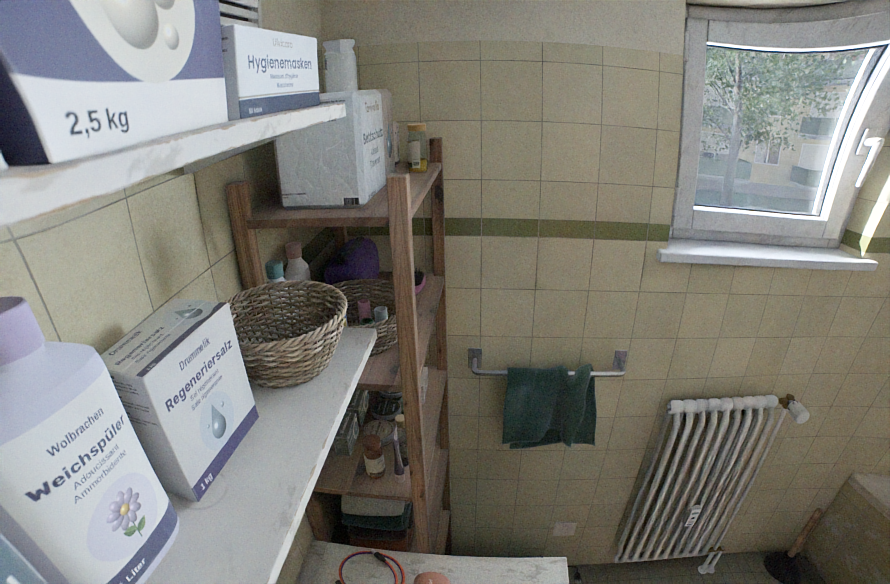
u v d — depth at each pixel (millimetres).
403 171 1015
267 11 744
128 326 472
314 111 446
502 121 1090
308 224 695
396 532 1098
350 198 716
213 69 311
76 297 389
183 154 242
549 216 1180
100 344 423
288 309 707
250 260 729
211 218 652
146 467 336
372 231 1245
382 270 1291
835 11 945
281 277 813
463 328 1344
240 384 500
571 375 1286
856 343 1230
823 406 1348
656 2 913
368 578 935
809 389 1323
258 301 690
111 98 208
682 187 1172
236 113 358
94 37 193
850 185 1093
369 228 1242
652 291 1236
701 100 1062
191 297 608
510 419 1346
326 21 1014
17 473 231
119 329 455
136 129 232
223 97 332
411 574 948
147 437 378
